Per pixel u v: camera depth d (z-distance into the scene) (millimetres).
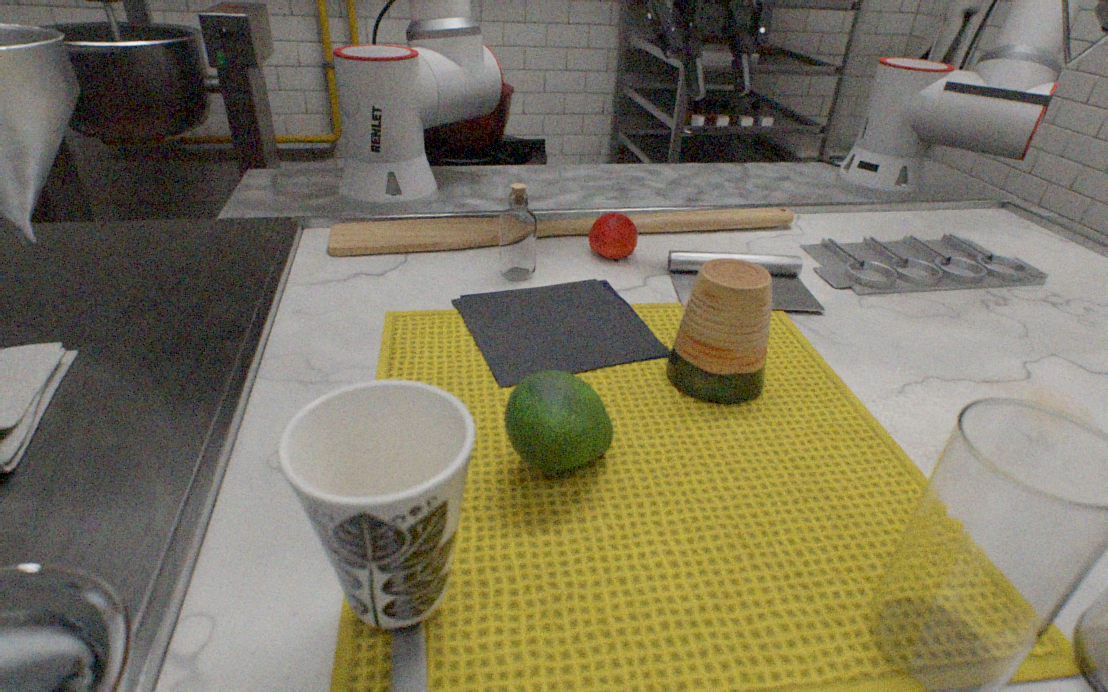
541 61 2358
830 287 737
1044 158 2066
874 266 769
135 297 615
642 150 2336
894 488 461
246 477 443
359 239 751
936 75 1038
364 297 662
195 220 775
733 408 531
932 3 2465
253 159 1869
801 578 391
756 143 2556
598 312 648
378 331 609
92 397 487
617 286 711
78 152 2211
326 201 993
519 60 2341
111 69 1606
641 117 2544
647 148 2362
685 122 2014
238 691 321
